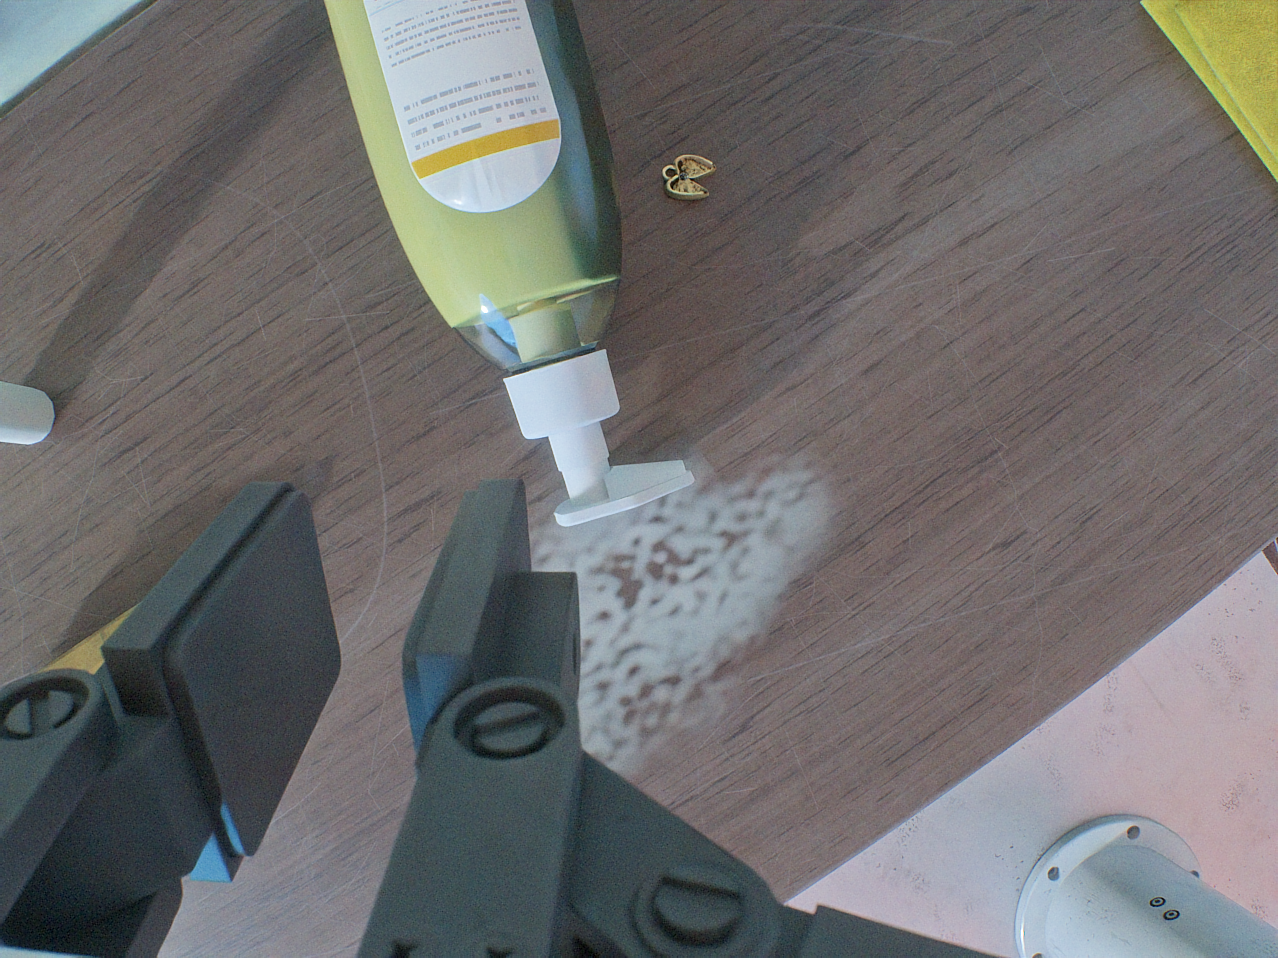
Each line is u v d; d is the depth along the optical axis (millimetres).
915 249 301
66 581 295
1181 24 299
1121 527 300
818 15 302
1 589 295
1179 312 302
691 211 300
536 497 298
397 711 296
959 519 300
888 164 301
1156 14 300
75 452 296
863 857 489
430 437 298
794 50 302
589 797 71
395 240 299
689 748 297
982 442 300
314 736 296
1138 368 301
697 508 299
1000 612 299
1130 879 441
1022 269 301
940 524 300
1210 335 302
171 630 81
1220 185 303
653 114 300
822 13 302
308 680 111
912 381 300
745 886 62
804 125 301
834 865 297
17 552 295
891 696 298
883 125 302
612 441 299
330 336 298
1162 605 300
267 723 98
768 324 300
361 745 296
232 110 299
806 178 301
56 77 298
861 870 489
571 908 61
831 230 301
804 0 302
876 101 302
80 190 297
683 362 299
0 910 57
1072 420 301
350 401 298
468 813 62
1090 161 302
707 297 300
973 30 303
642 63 301
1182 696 493
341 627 296
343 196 299
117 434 296
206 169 298
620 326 299
